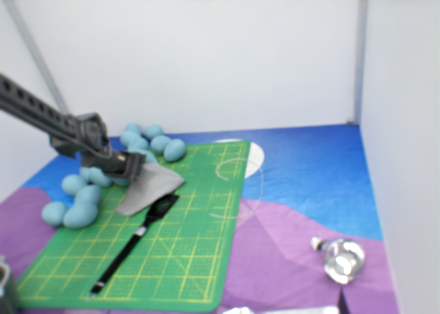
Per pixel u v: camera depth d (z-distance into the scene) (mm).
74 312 643
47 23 1093
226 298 606
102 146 747
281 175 886
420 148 401
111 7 1018
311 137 1023
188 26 998
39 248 816
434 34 350
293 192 819
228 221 768
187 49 1037
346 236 677
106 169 805
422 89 390
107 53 1104
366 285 581
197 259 690
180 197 879
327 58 963
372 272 600
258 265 654
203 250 708
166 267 688
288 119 1093
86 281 697
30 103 554
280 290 601
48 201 983
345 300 565
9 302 619
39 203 982
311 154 945
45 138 1188
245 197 835
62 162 1177
